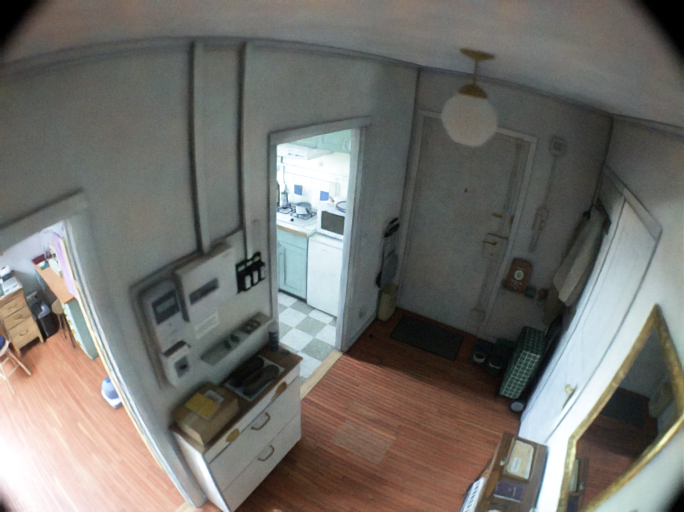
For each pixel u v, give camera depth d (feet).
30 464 5.911
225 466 5.551
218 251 4.910
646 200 4.268
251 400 5.852
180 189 4.166
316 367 10.726
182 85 3.573
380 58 7.212
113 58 2.652
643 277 3.856
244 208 5.210
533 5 1.035
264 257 6.217
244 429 5.818
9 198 2.215
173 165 3.937
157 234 4.070
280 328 12.132
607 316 5.167
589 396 4.626
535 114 8.323
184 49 3.323
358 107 7.286
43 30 1.153
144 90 3.164
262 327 6.135
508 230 10.217
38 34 1.190
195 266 4.538
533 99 8.158
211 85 3.944
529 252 10.120
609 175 6.918
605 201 7.224
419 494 7.219
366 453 8.237
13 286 8.388
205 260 4.683
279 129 5.411
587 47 1.397
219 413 5.140
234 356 6.299
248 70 4.218
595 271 6.648
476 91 3.443
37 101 2.130
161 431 4.933
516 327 11.340
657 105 2.182
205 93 3.919
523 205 9.651
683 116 1.941
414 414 9.358
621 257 5.189
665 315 2.894
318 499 7.051
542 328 10.818
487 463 6.230
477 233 10.806
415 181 11.157
